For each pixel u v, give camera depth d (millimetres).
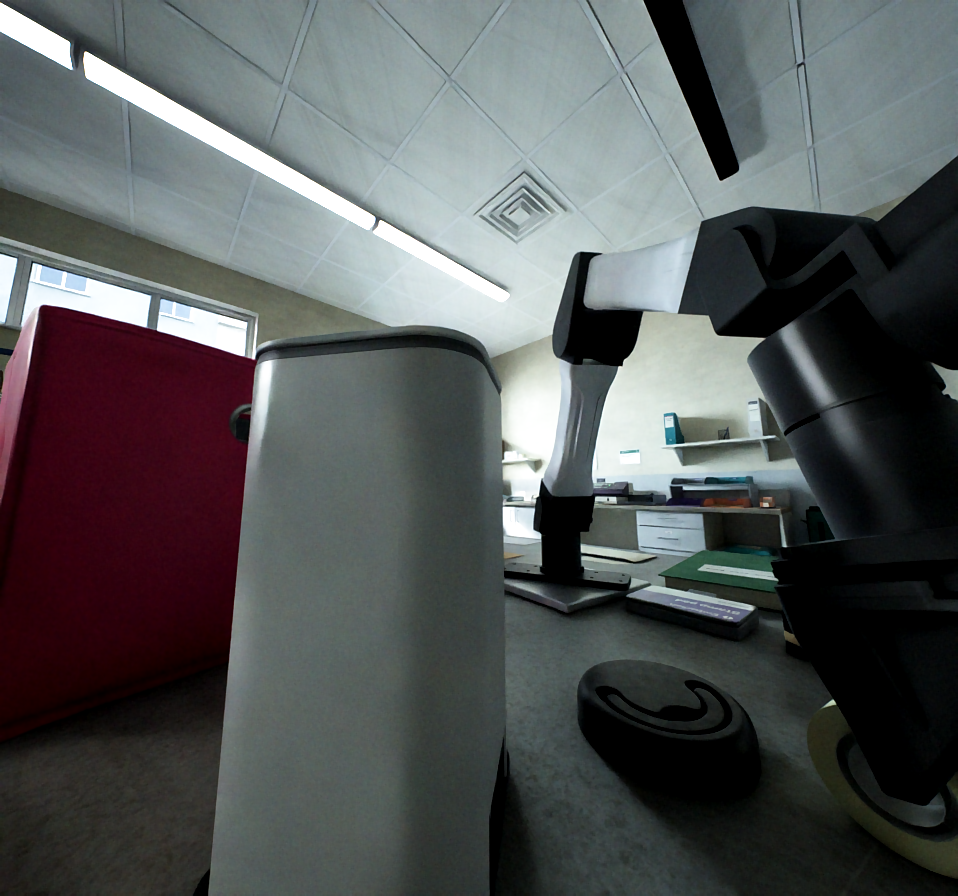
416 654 112
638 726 190
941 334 125
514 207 2605
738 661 307
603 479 3697
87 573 240
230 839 115
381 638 114
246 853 113
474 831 114
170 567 276
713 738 180
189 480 290
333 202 2470
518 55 1696
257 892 111
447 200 2540
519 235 2870
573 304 408
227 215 2688
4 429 301
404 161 2239
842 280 173
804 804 167
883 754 145
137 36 1621
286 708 117
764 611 433
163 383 279
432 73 1768
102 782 181
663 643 343
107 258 2750
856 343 155
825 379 160
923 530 130
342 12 1542
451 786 110
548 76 1782
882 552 135
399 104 1909
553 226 2790
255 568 127
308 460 129
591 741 205
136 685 260
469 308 4043
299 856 110
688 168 2294
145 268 2900
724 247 199
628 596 437
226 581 307
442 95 1864
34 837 152
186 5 1518
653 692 222
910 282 128
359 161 2238
